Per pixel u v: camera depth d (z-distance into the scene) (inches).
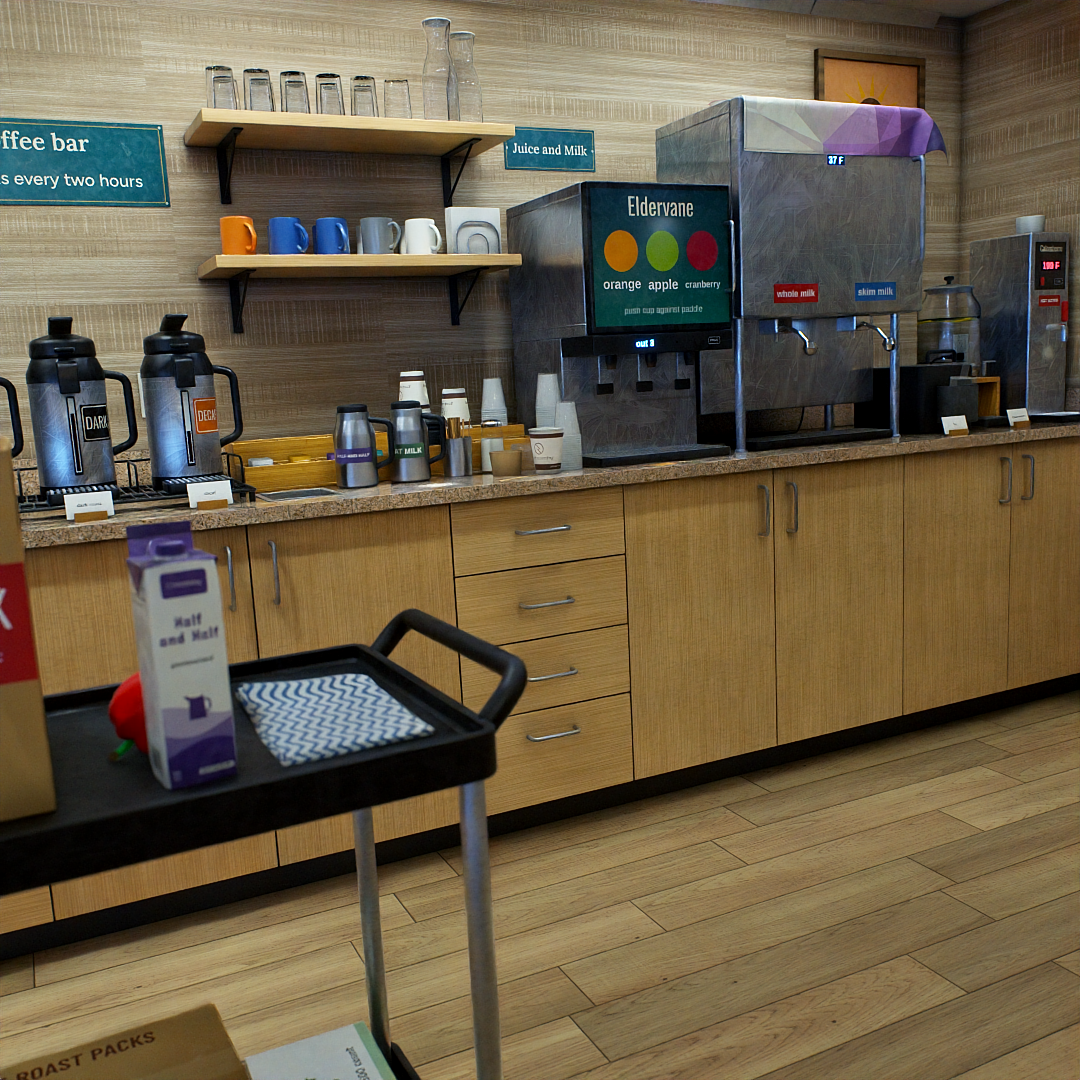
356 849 59.18
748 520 111.98
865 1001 77.40
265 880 97.97
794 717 118.05
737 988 79.80
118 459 108.52
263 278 113.27
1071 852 98.21
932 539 123.64
